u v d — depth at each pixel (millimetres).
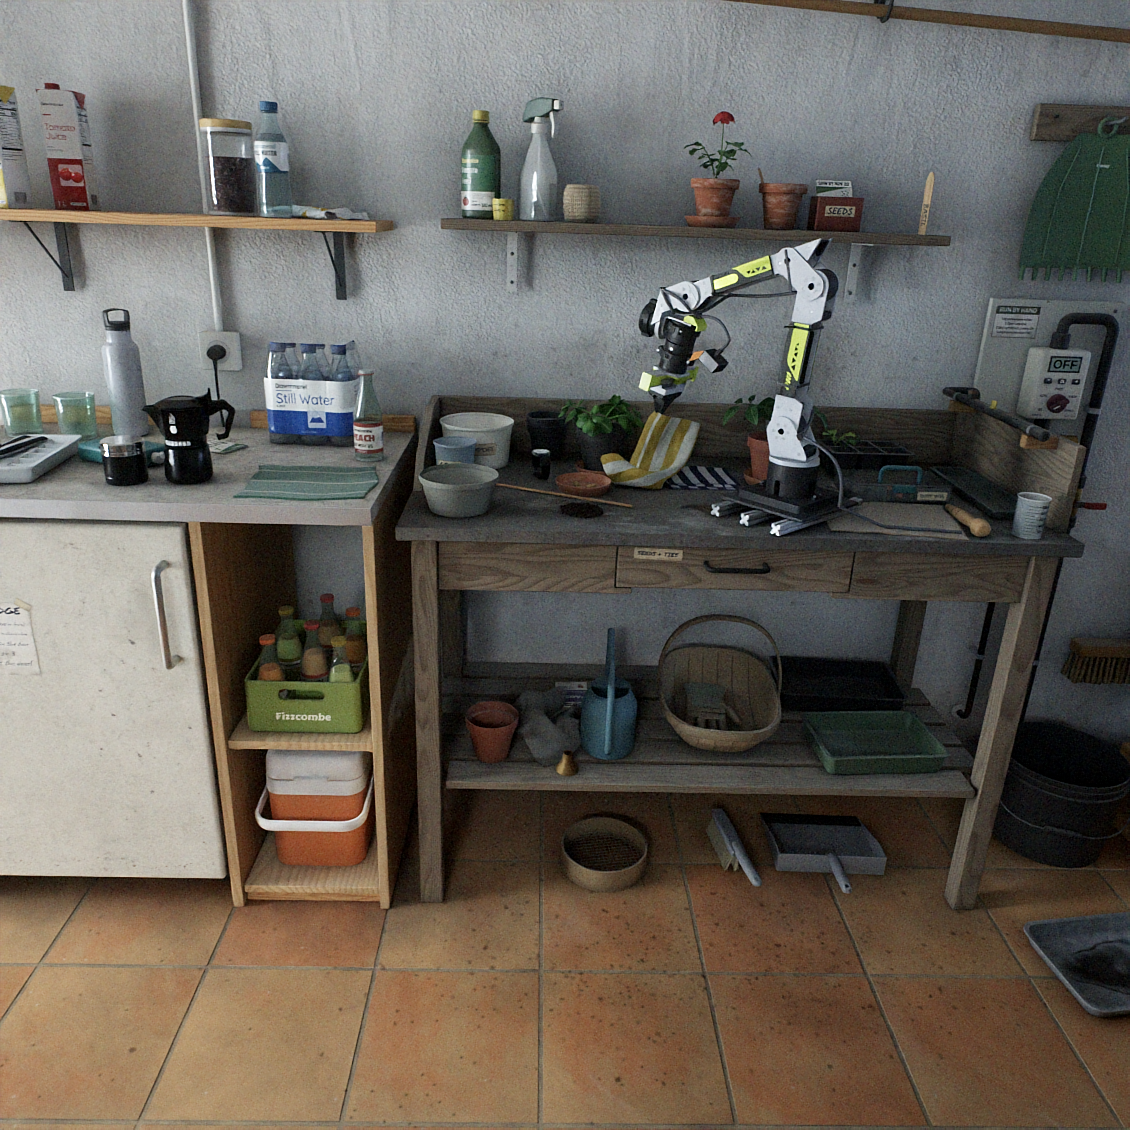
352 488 1688
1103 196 1971
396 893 1985
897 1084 1586
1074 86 1929
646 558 1696
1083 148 1932
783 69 1909
